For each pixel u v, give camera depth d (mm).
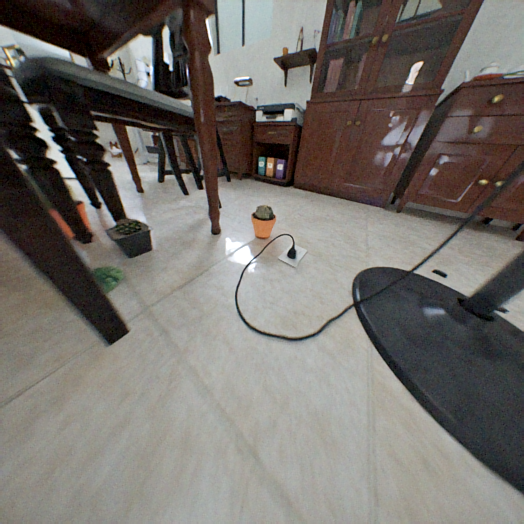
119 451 158
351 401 210
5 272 335
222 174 1400
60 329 250
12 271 339
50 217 172
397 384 232
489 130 771
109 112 369
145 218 634
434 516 145
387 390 224
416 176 983
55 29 552
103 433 167
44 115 485
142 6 381
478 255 648
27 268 350
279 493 147
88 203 709
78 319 266
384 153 1079
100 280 302
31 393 187
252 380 218
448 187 921
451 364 241
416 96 906
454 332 273
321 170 1365
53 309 276
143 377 210
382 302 340
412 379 226
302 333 284
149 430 172
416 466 169
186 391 202
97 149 369
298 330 288
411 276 437
